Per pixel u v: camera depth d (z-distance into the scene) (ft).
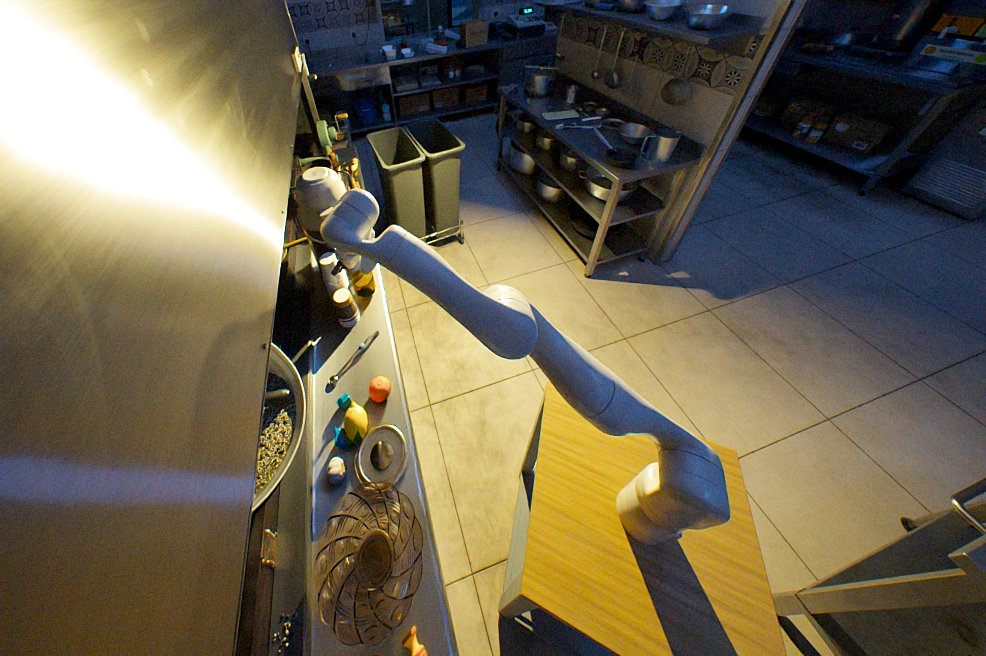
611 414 1.718
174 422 0.873
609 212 6.298
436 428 5.421
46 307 0.617
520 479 4.487
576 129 7.242
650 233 7.234
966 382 5.314
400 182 6.848
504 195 10.062
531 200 9.771
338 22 12.673
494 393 5.761
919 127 7.639
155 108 1.110
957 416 4.984
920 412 5.059
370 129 13.393
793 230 8.062
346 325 3.530
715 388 5.541
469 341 6.535
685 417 5.257
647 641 1.988
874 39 8.194
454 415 5.546
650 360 5.976
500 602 3.732
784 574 3.948
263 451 2.213
